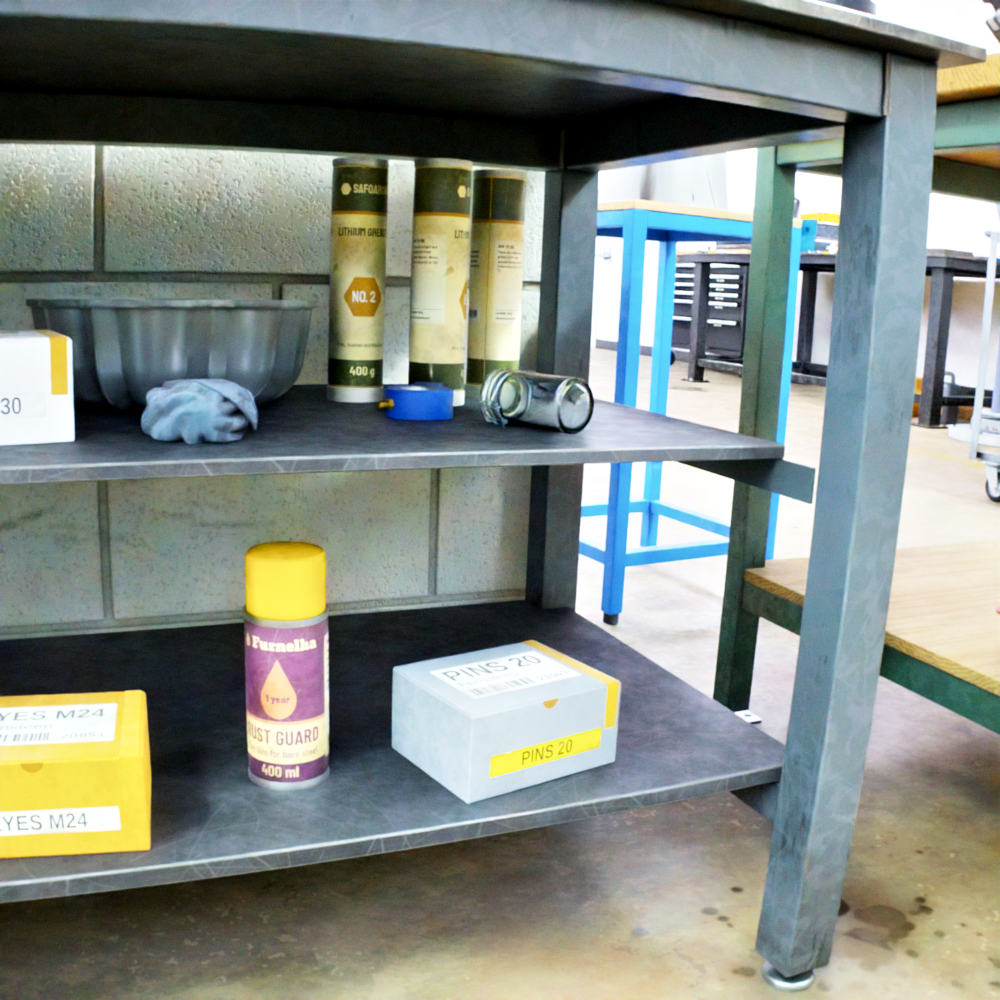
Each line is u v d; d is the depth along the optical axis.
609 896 1.037
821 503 0.810
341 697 1.001
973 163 1.423
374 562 1.302
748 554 1.409
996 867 1.086
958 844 1.139
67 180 1.067
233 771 0.836
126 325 0.818
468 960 0.924
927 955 0.930
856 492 0.773
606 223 1.816
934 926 0.978
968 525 2.896
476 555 1.353
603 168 1.154
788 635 1.880
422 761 0.853
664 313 2.280
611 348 10.630
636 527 2.705
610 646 1.176
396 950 0.934
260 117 1.050
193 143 1.031
